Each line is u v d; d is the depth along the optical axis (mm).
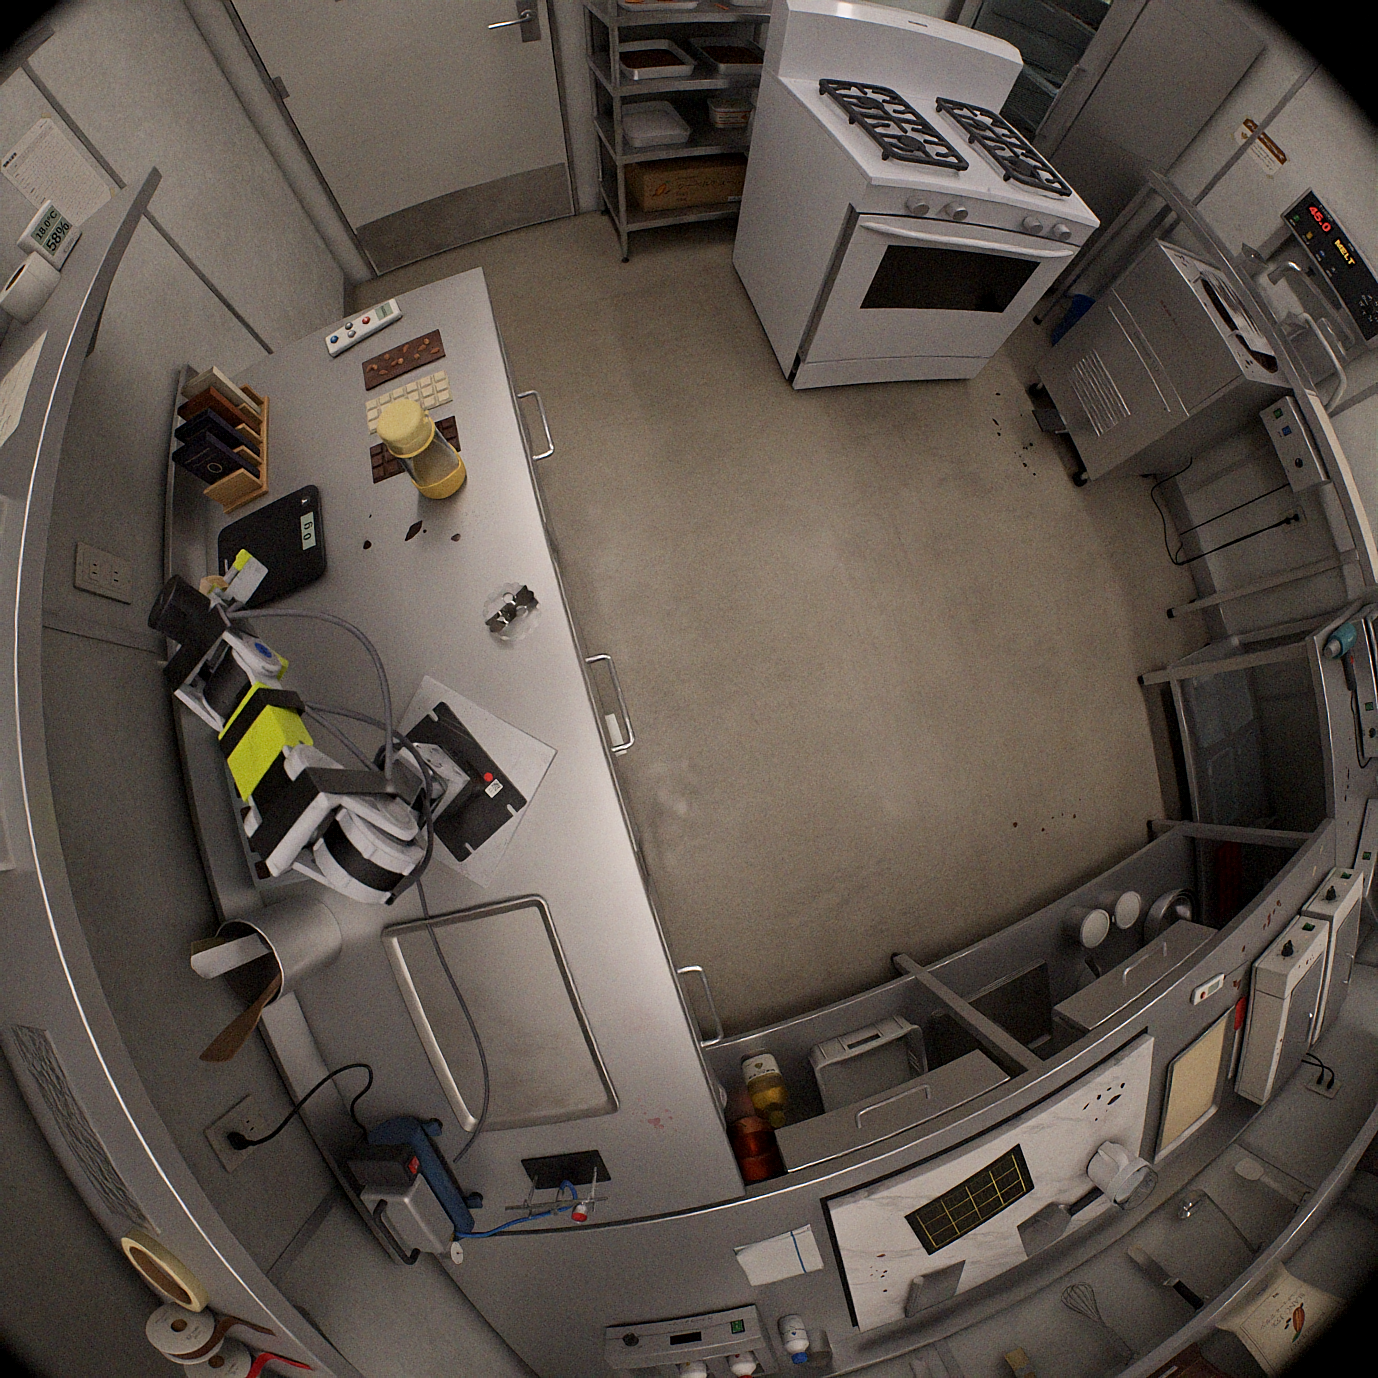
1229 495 1344
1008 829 1587
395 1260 577
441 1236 542
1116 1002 784
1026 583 1655
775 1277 659
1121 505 1691
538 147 1374
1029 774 1602
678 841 1581
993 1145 667
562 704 759
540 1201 690
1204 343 848
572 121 1293
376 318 795
